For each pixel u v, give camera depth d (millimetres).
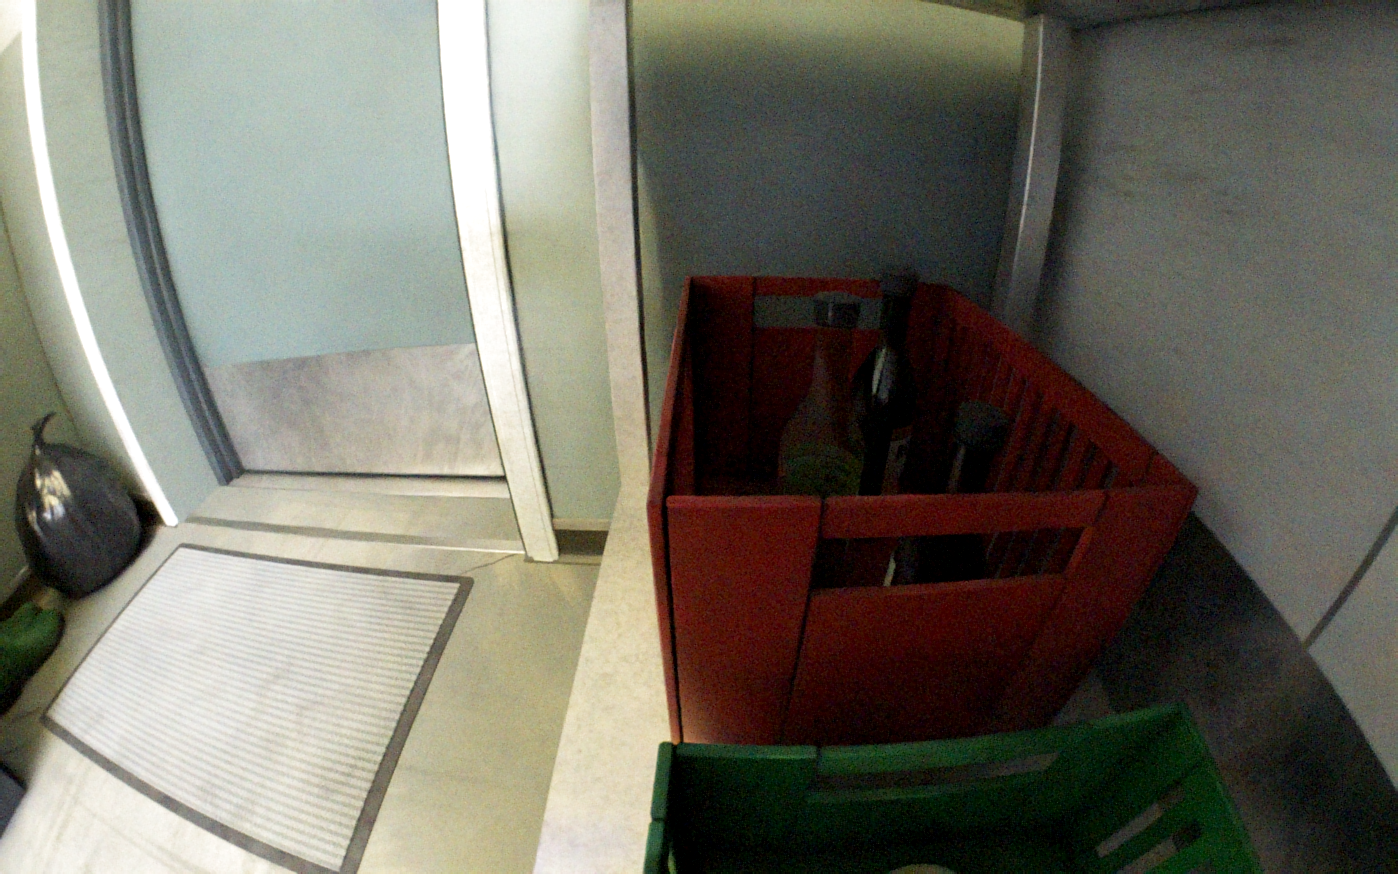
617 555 583
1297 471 233
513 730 629
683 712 309
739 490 665
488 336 691
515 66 518
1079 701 393
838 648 274
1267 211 235
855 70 518
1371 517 169
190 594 757
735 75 529
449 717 636
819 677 288
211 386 990
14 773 325
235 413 1031
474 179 577
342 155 743
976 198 591
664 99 546
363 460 1096
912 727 327
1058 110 425
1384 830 102
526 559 913
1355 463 183
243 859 400
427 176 777
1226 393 302
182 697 568
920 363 602
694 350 598
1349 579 181
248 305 887
